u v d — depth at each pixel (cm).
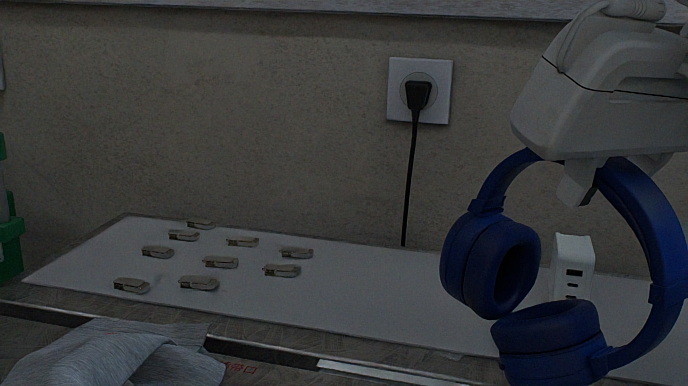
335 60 89.4
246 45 92.2
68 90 102.3
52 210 110.2
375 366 60.4
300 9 86.6
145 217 93.2
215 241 85.6
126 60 98.0
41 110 104.8
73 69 100.9
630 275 79.0
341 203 95.6
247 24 91.2
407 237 94.5
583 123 35.7
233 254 81.8
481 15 80.7
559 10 78.2
